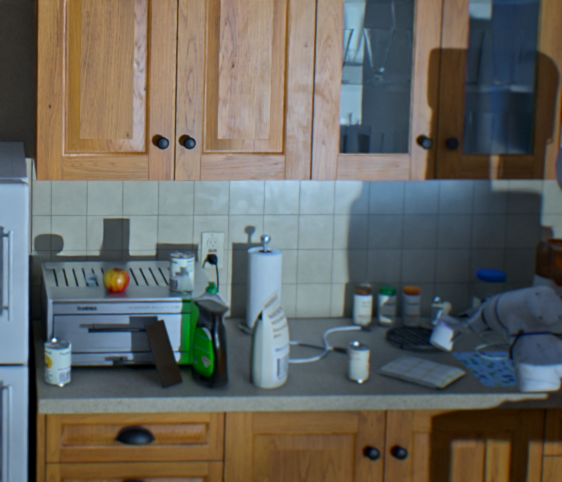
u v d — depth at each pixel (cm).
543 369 295.9
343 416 314.1
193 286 330.5
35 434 328.4
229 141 332.3
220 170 332.8
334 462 315.5
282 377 316.5
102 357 324.2
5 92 360.1
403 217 370.2
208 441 313.0
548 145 337.0
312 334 356.7
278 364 314.2
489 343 350.3
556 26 333.2
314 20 329.4
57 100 328.1
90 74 327.9
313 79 332.6
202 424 313.1
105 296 325.0
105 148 331.1
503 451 318.0
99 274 346.0
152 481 313.9
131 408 306.6
